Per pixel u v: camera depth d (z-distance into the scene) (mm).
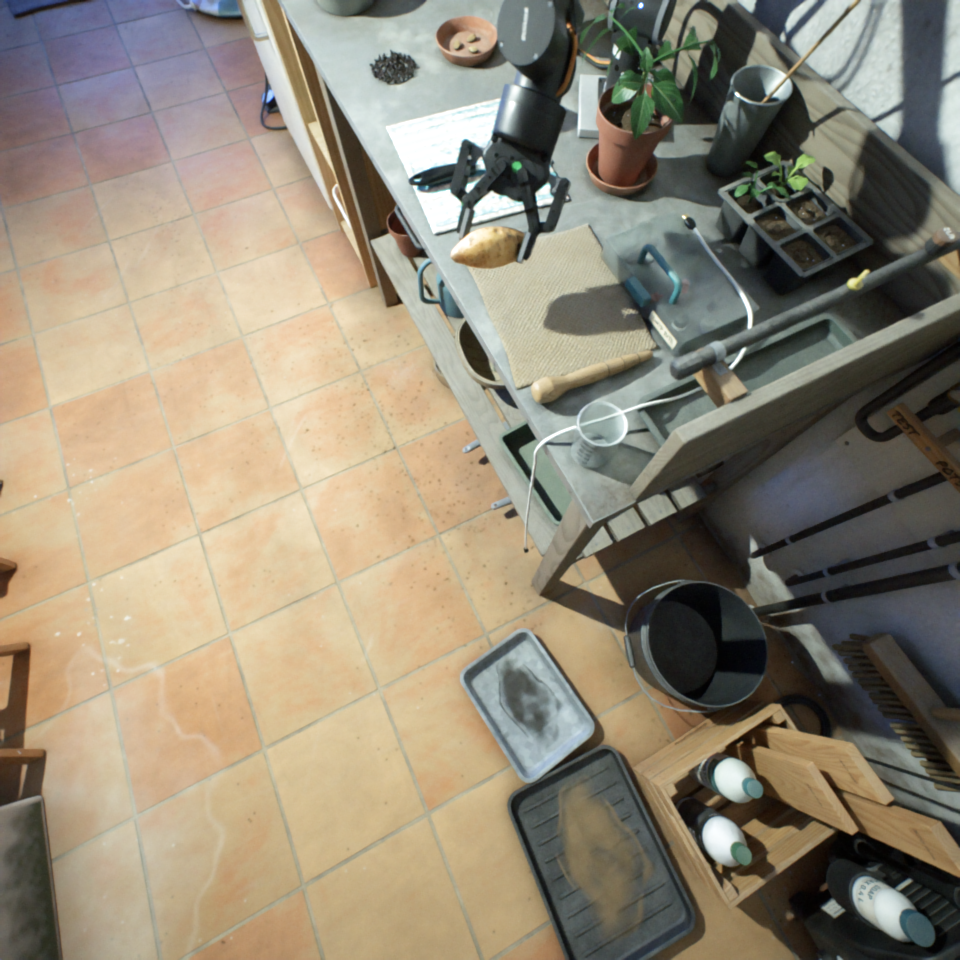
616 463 623
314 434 1596
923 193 628
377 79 890
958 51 580
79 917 1159
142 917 1157
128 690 1327
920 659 984
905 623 977
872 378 630
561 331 693
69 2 2393
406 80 889
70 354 1707
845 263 737
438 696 1319
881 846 1121
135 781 1252
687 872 1180
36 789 1249
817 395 551
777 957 1127
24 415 1624
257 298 1792
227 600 1410
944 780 956
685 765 1075
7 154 2044
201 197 1969
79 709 1312
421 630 1380
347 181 1425
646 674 1250
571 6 487
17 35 2309
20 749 1219
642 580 1427
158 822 1221
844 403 894
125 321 1757
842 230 697
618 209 778
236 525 1489
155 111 2146
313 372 1680
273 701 1315
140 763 1266
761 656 1151
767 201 717
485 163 582
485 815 1221
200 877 1182
